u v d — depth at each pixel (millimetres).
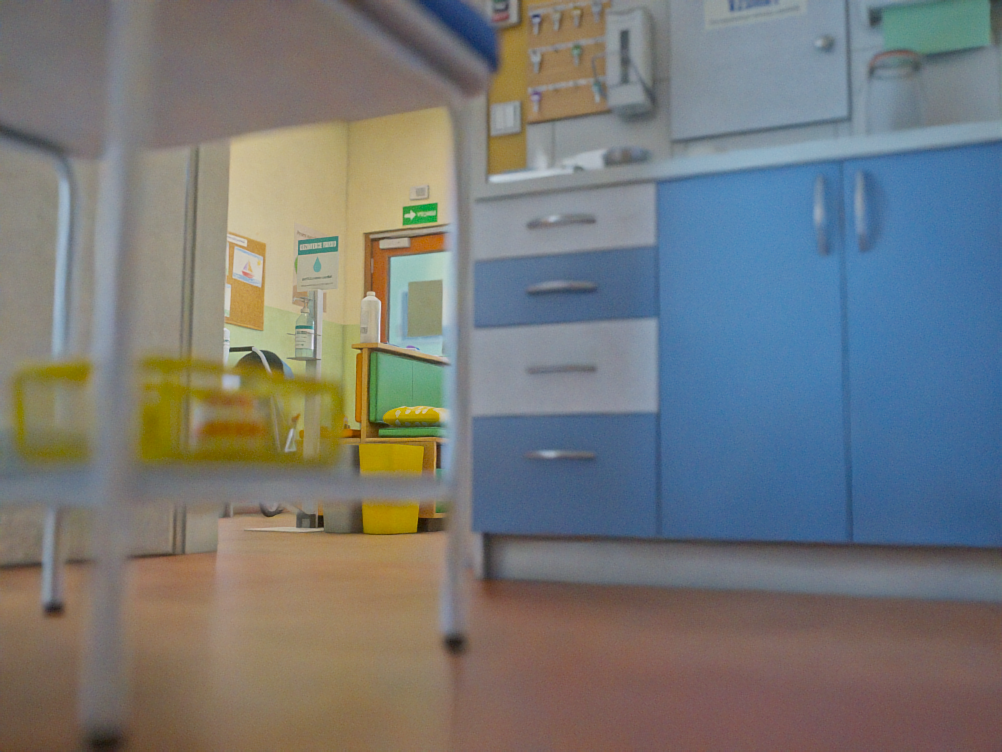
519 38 2663
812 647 1339
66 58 1290
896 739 851
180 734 853
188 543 2999
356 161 8109
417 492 1230
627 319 2164
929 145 1924
